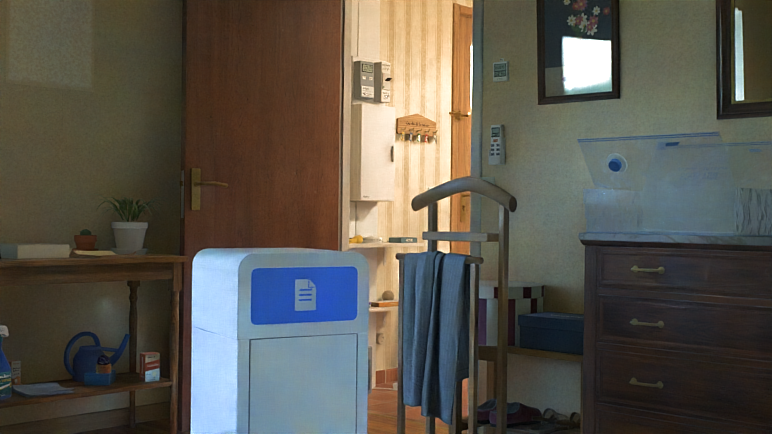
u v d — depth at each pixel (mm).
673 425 3052
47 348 4116
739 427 2907
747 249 2888
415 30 5691
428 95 5776
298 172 4601
